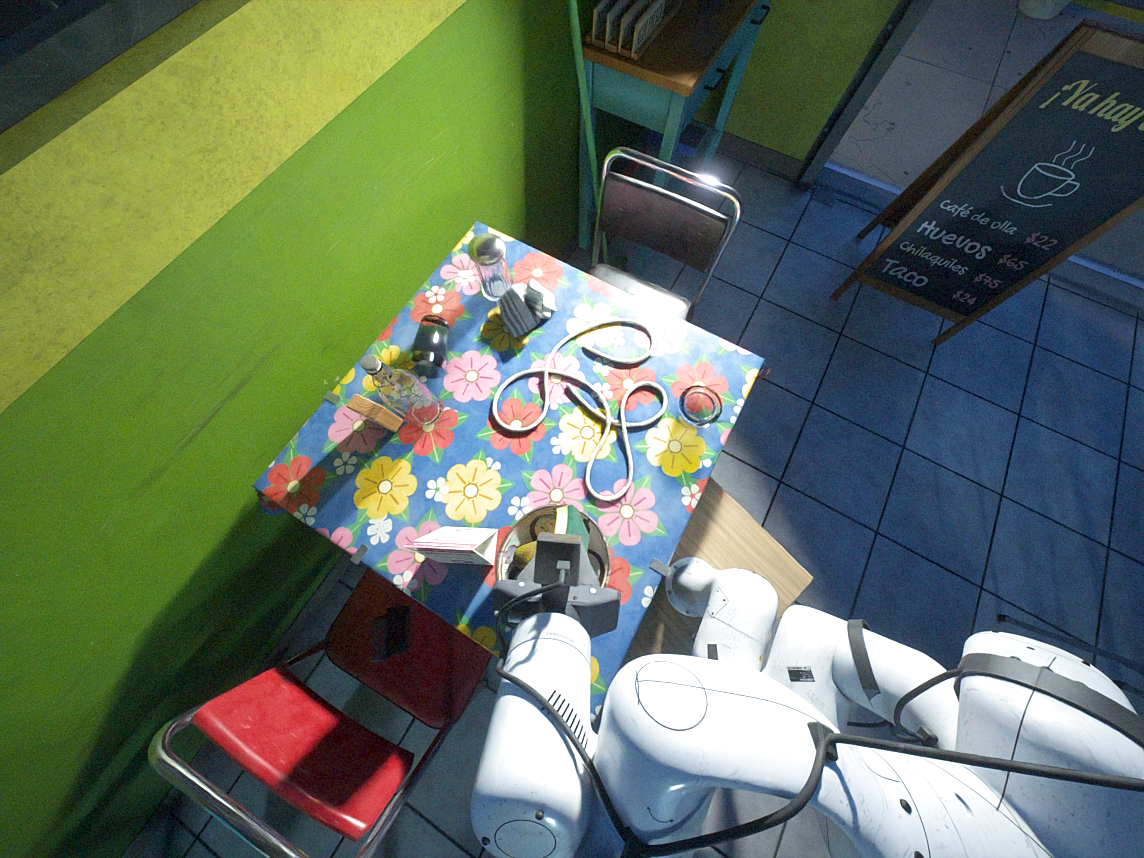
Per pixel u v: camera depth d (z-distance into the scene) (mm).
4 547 523
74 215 435
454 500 722
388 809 610
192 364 617
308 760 603
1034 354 1661
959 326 1572
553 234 1553
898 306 1739
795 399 1592
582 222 1689
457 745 1213
